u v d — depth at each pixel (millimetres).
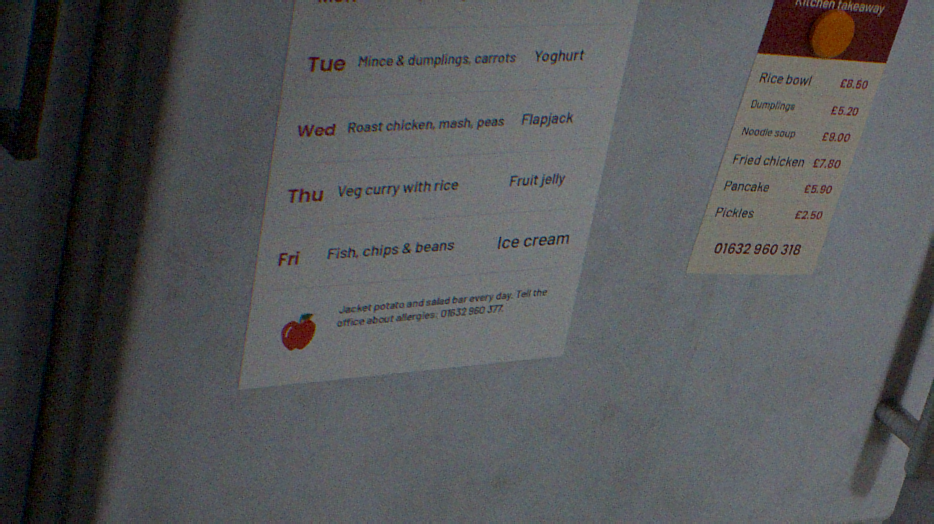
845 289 1683
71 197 1446
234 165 1377
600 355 1596
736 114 1550
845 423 1753
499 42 1426
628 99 1499
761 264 1628
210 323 1423
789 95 1564
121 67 1381
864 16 1563
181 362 1427
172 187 1363
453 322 1516
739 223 1599
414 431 1547
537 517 1642
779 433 1723
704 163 1557
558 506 1647
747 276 1628
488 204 1483
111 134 1400
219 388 1451
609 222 1542
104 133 1402
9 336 1461
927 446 1722
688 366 1643
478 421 1570
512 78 1445
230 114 1358
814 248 1646
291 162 1394
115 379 1420
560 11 1438
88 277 1441
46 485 1512
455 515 1602
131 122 1372
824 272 1664
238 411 1467
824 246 1651
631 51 1481
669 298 1602
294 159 1394
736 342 1654
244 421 1473
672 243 1578
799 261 1645
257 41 1343
